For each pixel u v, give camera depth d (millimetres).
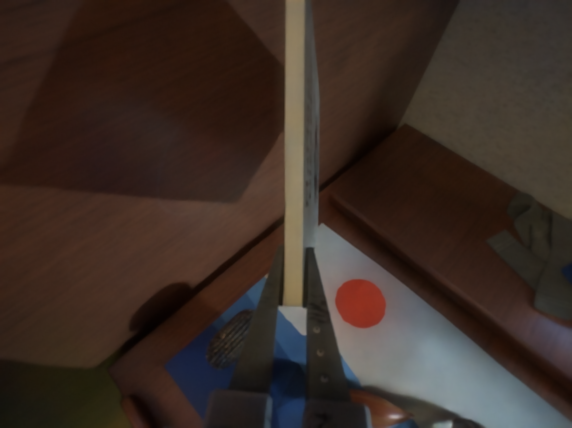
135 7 166
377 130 590
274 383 372
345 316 421
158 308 404
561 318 428
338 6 283
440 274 462
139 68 188
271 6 229
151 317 406
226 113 266
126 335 388
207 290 435
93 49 164
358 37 340
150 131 222
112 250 272
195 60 212
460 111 568
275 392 367
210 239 387
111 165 217
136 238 285
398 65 467
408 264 466
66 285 258
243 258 464
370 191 543
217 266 454
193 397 363
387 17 357
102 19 158
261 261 462
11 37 138
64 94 167
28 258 216
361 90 429
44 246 219
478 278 460
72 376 357
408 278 456
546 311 433
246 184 366
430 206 530
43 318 263
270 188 418
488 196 547
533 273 465
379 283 449
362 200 532
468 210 529
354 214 492
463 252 483
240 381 101
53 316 271
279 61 273
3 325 237
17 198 184
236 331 333
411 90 585
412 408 365
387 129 632
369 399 342
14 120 158
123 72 182
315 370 105
